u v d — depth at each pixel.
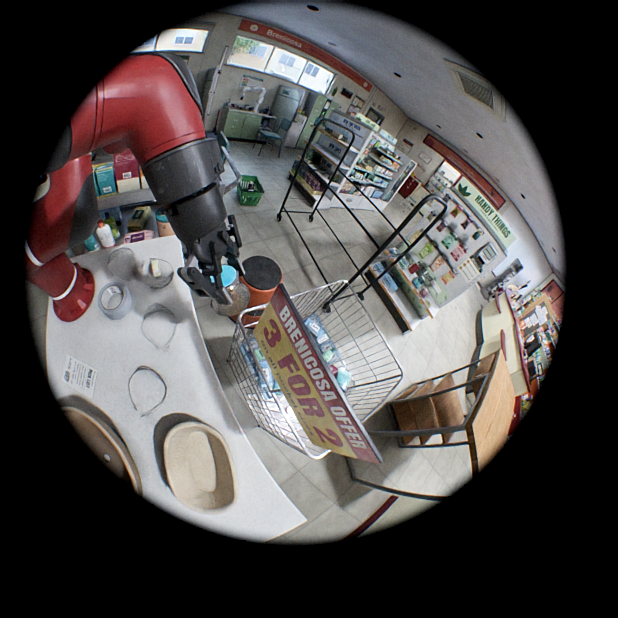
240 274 0.324
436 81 1.459
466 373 1.860
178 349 0.431
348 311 1.759
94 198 0.221
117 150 0.109
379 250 1.088
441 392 0.860
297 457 0.839
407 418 1.159
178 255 0.603
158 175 0.138
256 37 1.818
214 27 1.278
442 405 0.895
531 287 3.017
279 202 2.469
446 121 2.810
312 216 2.390
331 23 1.171
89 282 0.378
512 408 0.442
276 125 3.574
